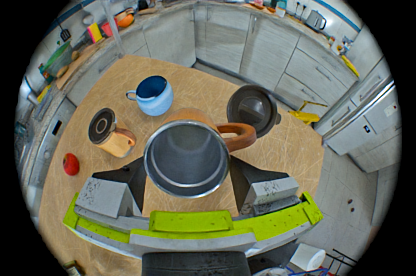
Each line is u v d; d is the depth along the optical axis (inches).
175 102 14.75
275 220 2.76
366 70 14.10
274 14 24.34
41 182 10.80
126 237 2.03
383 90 2.90
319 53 24.45
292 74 38.28
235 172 4.73
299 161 12.42
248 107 7.59
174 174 6.09
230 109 7.46
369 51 10.61
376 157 25.43
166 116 14.10
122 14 18.43
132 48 25.26
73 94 16.61
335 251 23.81
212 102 14.78
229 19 32.64
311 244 30.73
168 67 17.05
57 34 9.96
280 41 30.61
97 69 19.73
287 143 13.17
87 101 15.39
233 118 7.93
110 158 12.25
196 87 15.56
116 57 21.45
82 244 7.35
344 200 36.30
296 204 3.21
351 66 17.75
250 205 3.35
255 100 7.59
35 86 11.17
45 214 7.05
